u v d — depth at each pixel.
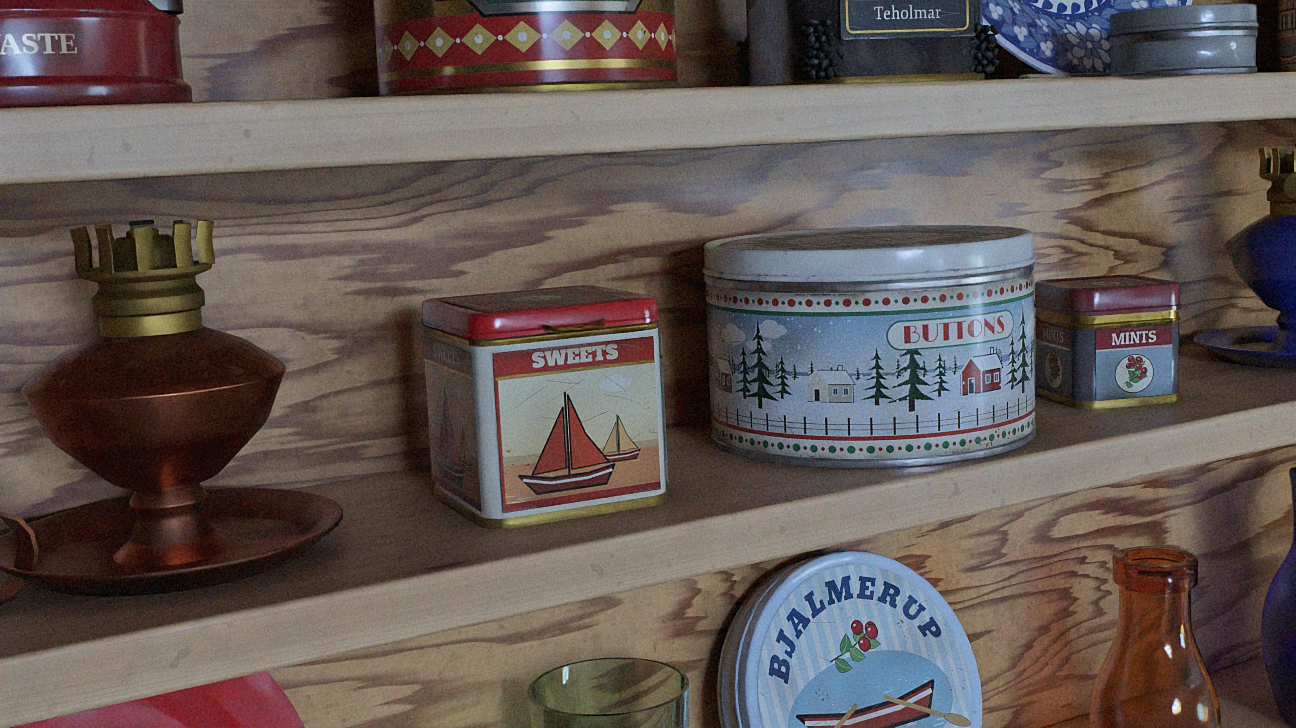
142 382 0.449
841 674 0.687
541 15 0.482
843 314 0.568
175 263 0.476
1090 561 0.827
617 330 0.518
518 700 0.651
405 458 0.613
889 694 0.696
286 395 0.585
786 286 0.575
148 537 0.482
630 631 0.677
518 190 0.627
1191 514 0.866
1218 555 0.882
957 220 0.752
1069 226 0.793
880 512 0.549
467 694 0.638
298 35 0.573
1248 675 0.880
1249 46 0.651
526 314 0.504
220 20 0.558
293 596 0.443
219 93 0.560
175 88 0.449
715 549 0.513
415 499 0.559
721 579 0.700
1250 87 0.631
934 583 0.769
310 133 0.428
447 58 0.488
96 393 0.447
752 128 0.505
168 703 0.565
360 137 0.435
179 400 0.451
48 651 0.405
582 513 0.520
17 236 0.529
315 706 0.604
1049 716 0.823
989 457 0.583
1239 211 0.861
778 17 0.581
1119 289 0.664
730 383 0.607
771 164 0.691
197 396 0.453
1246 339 0.825
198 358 0.462
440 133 0.448
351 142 0.434
